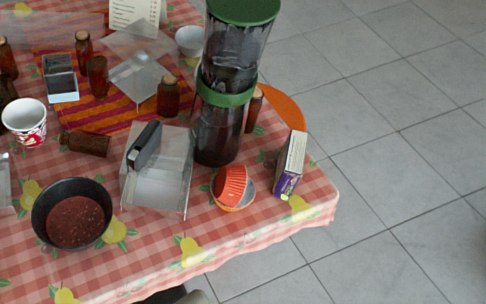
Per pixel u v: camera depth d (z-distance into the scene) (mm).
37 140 719
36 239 636
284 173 631
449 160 1665
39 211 620
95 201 654
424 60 1990
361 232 1480
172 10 962
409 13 2190
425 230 1490
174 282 651
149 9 848
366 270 1402
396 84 1898
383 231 1486
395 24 2138
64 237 620
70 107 783
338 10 2197
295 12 2184
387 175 1619
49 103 794
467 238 1477
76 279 603
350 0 2247
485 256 1442
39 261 617
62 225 631
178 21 941
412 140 1718
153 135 578
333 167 1635
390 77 1922
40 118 736
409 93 1867
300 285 1368
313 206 678
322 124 1758
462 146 1705
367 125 1759
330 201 685
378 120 1775
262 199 684
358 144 1701
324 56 1997
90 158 723
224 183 628
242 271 1390
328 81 1902
